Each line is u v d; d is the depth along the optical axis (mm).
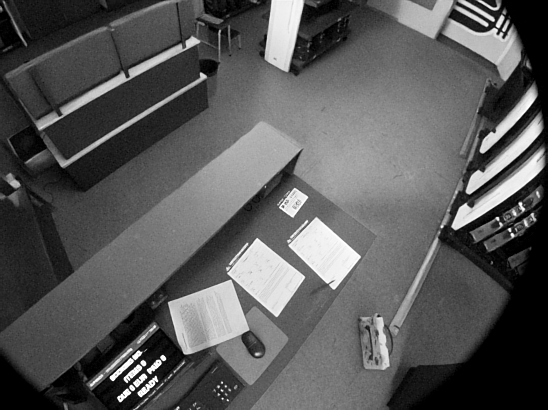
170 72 2264
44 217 1933
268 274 1149
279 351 976
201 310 1056
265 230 1265
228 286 1115
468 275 1959
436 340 1687
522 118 2172
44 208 1974
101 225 2130
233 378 910
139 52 1920
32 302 1357
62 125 1787
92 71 1730
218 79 3231
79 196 2269
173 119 2624
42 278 1431
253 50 3613
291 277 1144
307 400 1502
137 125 2309
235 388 887
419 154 2676
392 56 3711
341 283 1134
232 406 865
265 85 3197
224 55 3522
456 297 1861
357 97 3140
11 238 1560
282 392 1531
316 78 3313
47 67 1484
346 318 1796
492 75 3673
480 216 1922
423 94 3250
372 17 4401
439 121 2979
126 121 2224
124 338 980
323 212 1328
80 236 2066
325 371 1602
